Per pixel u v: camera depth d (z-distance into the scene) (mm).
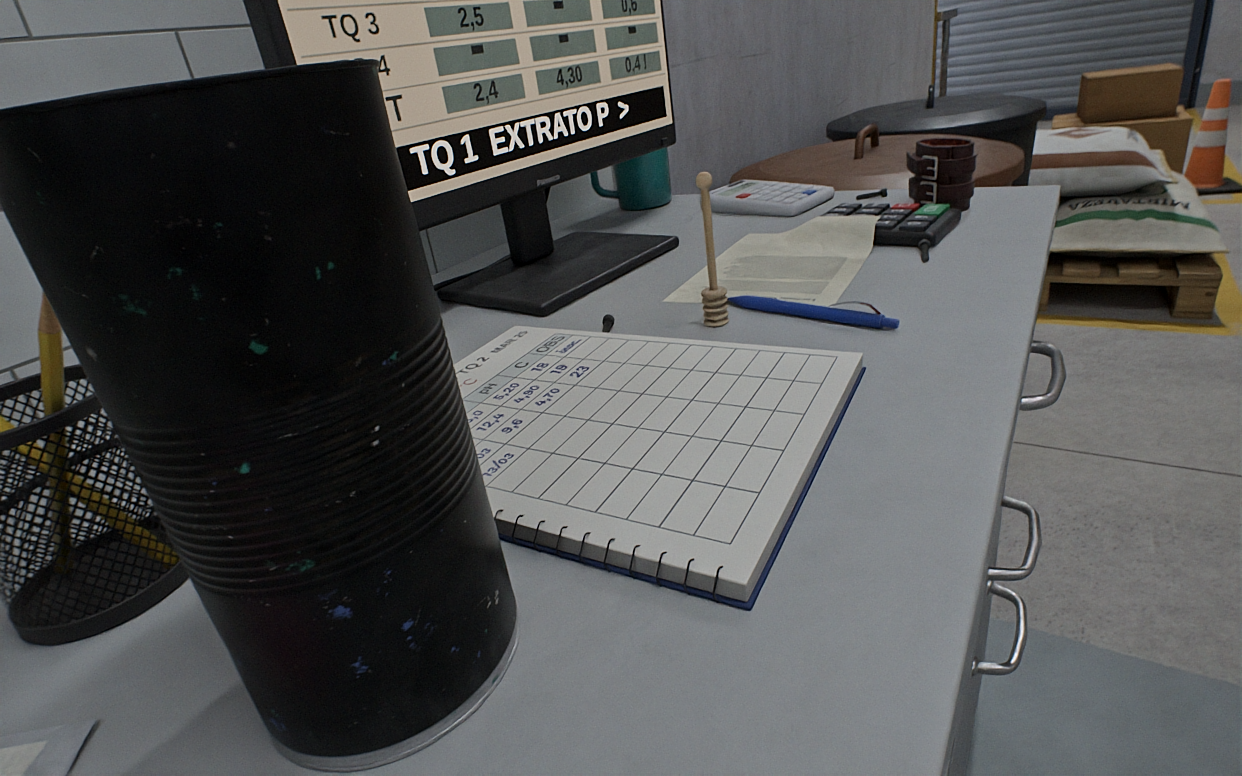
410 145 550
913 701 214
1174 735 937
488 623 238
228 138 149
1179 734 937
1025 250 570
